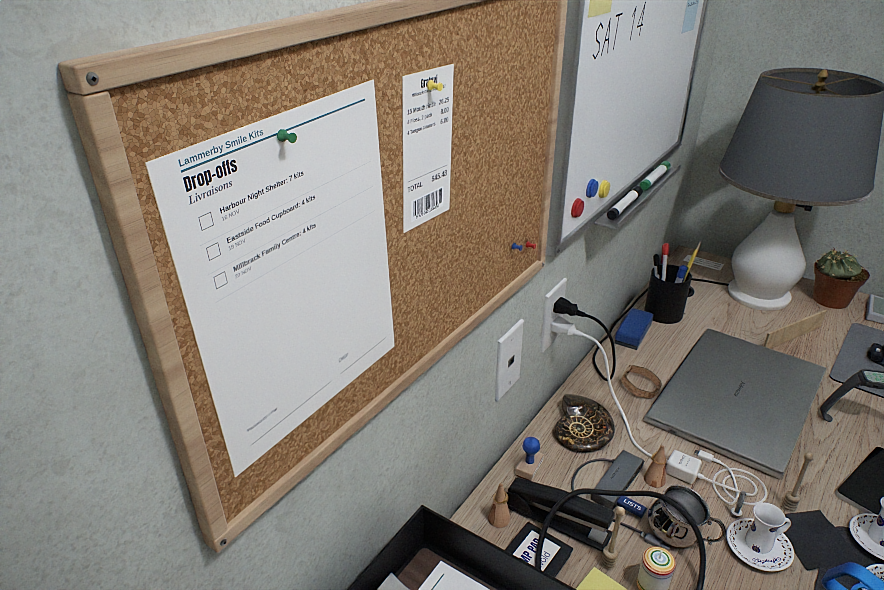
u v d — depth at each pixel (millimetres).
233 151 448
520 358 1034
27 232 366
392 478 812
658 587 824
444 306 764
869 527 910
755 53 1426
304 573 710
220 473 536
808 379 1180
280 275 522
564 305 1077
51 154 364
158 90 392
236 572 612
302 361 577
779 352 1249
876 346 1253
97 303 414
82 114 359
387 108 572
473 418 965
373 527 809
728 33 1439
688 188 1643
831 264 1376
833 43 1337
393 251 645
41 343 391
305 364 582
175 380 461
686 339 1321
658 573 810
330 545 737
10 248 361
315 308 570
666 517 888
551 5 759
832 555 888
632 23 983
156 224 418
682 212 1679
